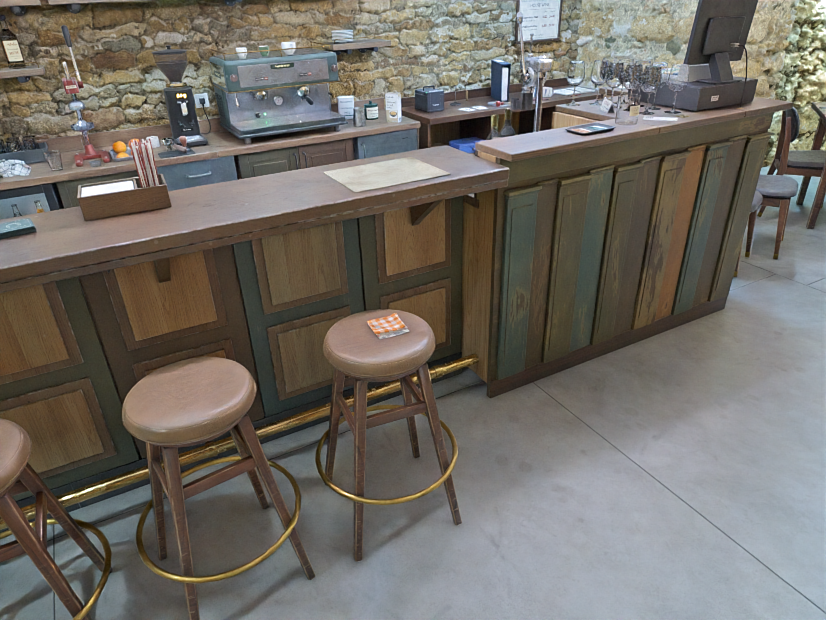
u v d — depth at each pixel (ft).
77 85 10.514
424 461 7.993
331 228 7.442
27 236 5.672
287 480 7.770
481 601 6.153
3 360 6.244
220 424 5.071
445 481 6.712
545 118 15.953
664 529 6.875
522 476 7.688
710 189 9.523
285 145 12.148
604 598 6.135
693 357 9.947
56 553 6.872
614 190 8.492
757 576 6.298
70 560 6.779
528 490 7.473
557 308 8.945
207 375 5.589
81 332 6.565
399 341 6.001
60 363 6.567
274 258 7.240
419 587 6.321
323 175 7.180
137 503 7.507
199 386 5.440
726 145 9.241
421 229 8.104
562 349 9.435
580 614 5.990
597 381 9.447
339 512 7.265
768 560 6.465
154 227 5.771
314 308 7.880
